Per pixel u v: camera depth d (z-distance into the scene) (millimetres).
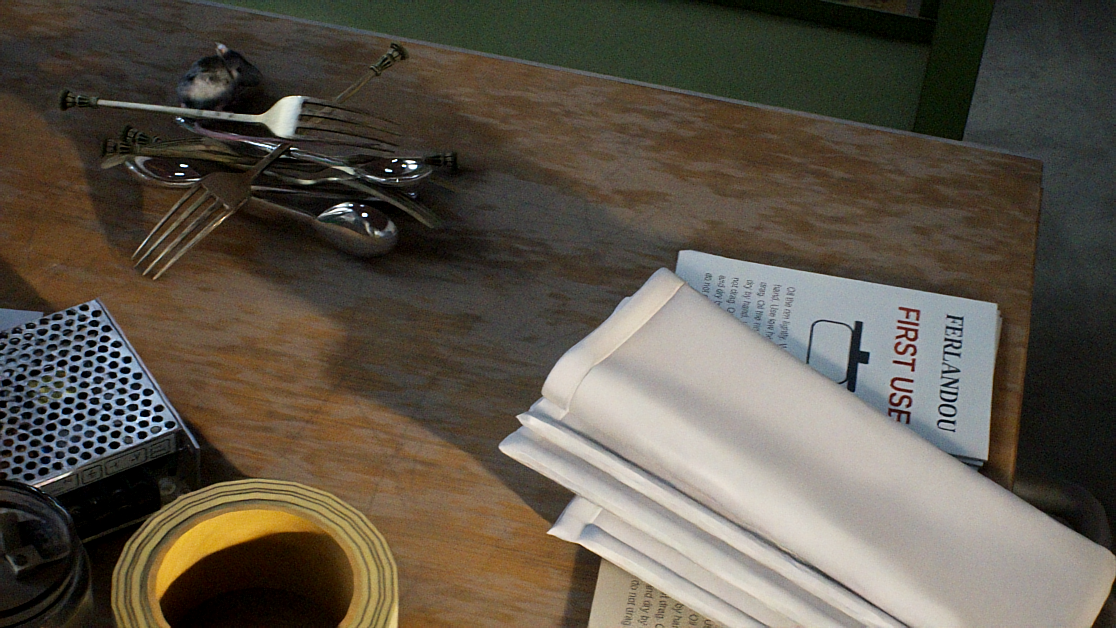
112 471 1025
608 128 1244
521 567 1039
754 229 1198
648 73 2233
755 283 1164
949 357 1138
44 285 1137
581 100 1258
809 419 1036
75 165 1196
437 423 1093
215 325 1126
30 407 1054
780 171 1230
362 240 1151
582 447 1011
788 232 1198
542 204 1200
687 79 2230
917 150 1249
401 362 1118
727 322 1059
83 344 1061
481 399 1106
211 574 1006
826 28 2298
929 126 1734
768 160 1235
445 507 1059
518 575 1036
